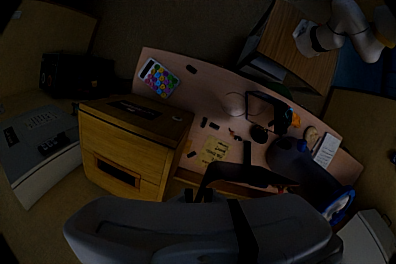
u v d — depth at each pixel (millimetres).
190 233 68
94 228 53
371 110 508
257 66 899
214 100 431
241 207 95
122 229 63
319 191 210
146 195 272
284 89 666
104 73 1077
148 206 93
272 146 450
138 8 921
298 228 60
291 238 51
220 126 462
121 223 66
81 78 743
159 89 396
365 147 543
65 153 247
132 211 82
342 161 500
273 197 104
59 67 516
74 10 498
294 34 417
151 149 226
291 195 101
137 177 249
